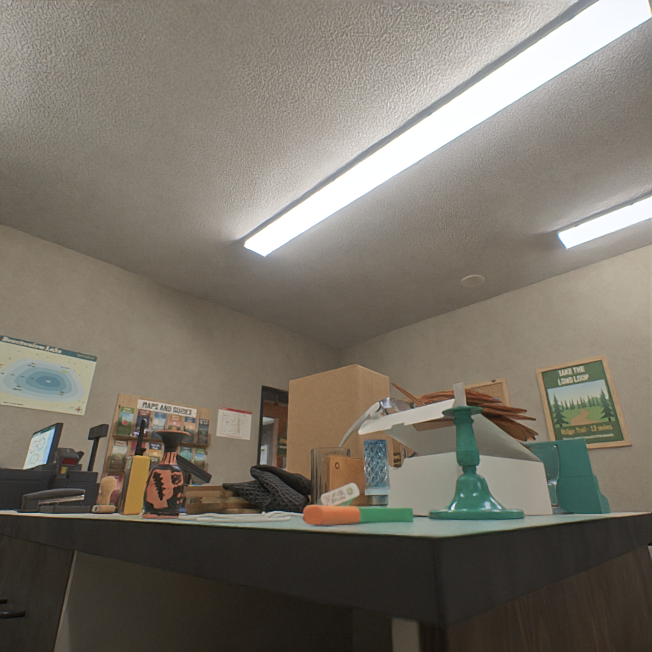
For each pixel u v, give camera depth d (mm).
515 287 3717
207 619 712
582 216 2797
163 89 1929
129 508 765
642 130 2146
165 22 1658
